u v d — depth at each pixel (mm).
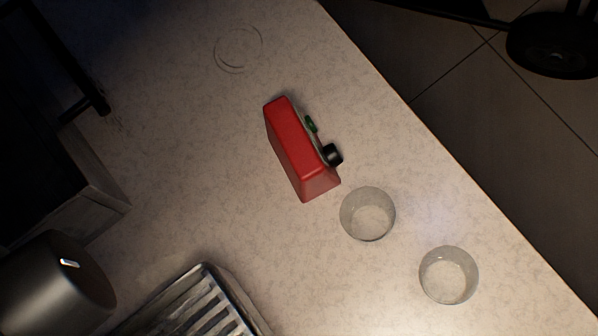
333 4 1697
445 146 1578
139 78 722
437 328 624
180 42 725
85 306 261
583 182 1518
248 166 684
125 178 699
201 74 713
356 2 1690
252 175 681
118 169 702
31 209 591
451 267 634
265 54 708
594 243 1487
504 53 1608
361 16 1680
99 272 290
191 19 729
